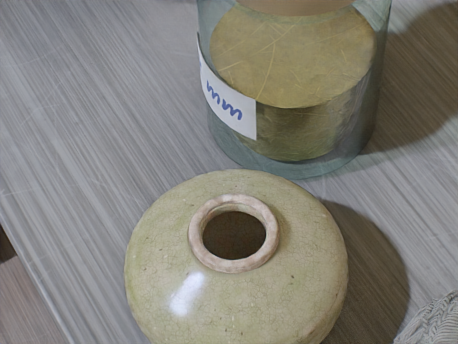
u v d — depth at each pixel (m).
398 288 0.404
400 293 0.403
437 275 0.407
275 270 0.359
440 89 0.458
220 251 0.409
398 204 0.426
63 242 0.420
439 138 0.443
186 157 0.442
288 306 0.356
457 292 0.342
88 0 0.494
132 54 0.474
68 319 0.401
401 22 0.480
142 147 0.445
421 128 0.447
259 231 0.410
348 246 0.415
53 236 0.422
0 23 0.488
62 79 0.468
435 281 0.405
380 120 0.450
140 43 0.478
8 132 0.452
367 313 0.399
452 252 0.412
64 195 0.433
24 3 0.494
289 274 0.360
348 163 0.438
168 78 0.466
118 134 0.450
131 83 0.465
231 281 0.356
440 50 0.470
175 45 0.477
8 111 0.458
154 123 0.452
